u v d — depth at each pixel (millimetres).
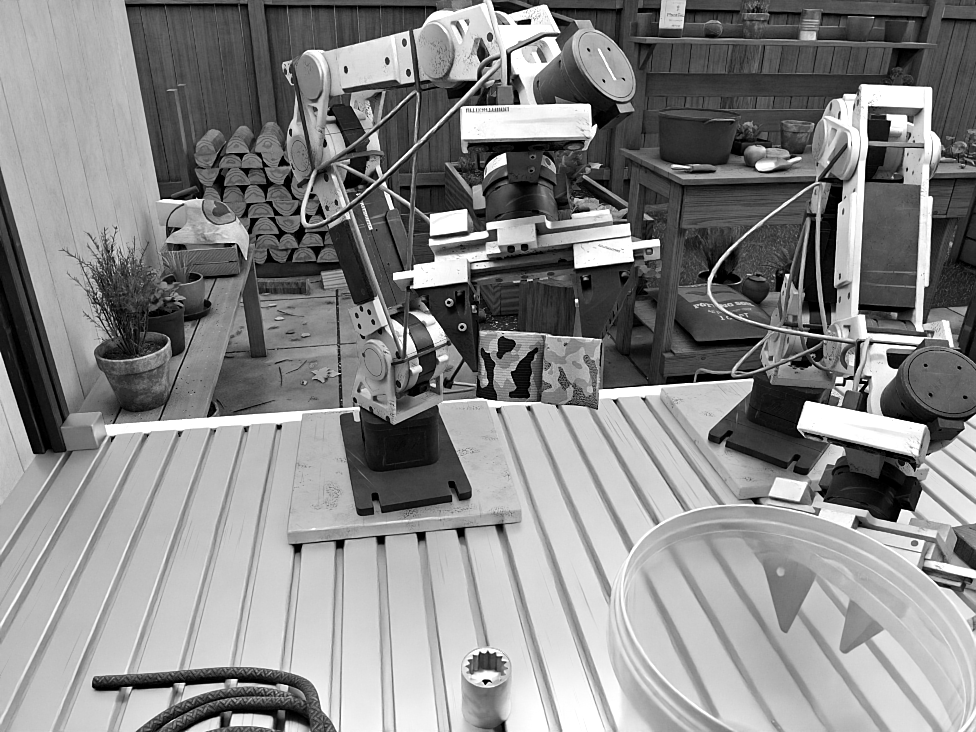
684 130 2558
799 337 842
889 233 654
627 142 2895
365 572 720
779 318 863
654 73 2792
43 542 751
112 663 613
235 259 2575
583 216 561
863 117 660
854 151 656
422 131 4923
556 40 526
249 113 4646
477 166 594
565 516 804
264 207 3825
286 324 3438
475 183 4406
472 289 551
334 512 777
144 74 4421
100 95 2336
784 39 2794
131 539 761
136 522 784
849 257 656
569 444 938
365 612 672
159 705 577
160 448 917
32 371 852
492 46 531
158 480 865
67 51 2064
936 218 2825
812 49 5229
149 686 593
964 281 4121
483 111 491
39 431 889
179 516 796
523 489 869
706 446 908
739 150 2801
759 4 2665
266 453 910
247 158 3687
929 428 533
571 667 618
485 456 878
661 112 2713
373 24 4570
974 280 4140
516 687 599
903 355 638
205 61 4462
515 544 761
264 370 2998
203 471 873
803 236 782
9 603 673
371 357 775
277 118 4696
